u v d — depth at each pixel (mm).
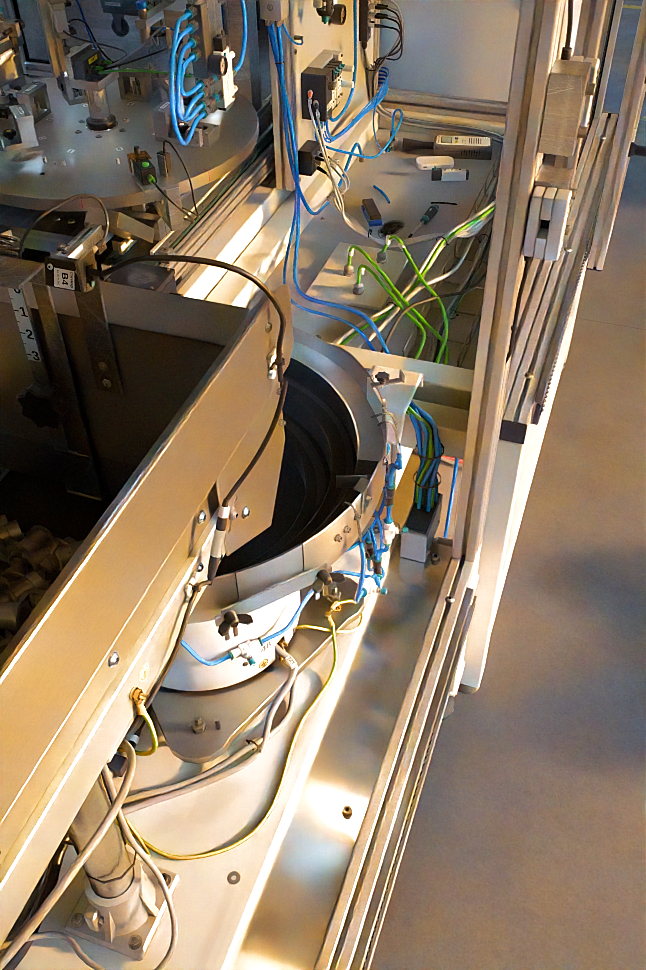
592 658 1999
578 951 1565
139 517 534
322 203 2122
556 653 2010
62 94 1838
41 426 720
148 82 1794
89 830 936
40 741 480
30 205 1534
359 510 1051
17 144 1653
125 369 691
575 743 1850
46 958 1082
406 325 1757
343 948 1094
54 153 1645
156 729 1301
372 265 1904
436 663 1387
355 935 1105
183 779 1245
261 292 1850
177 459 568
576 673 1971
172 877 1135
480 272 1892
